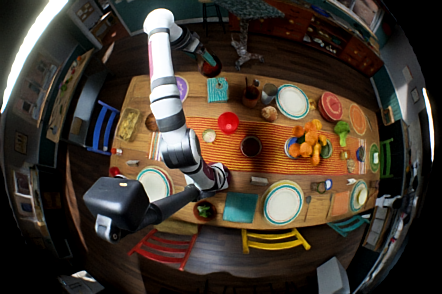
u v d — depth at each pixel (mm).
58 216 1290
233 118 832
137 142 925
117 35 2477
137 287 1224
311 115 860
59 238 950
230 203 798
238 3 961
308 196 754
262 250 1339
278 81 927
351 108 832
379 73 1183
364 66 1383
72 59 1823
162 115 225
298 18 1276
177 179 854
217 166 664
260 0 961
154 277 1307
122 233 148
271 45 1882
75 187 1703
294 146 559
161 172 864
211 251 1391
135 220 144
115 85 1997
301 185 780
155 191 838
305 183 779
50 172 1393
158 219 265
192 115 925
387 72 850
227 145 868
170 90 219
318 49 1734
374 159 705
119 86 1976
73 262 1024
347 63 1694
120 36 2422
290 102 871
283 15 873
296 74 1743
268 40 1911
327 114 768
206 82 966
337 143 799
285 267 1226
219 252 1381
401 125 577
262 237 758
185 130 260
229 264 1329
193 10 1836
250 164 834
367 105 1538
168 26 213
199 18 2040
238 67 1749
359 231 1108
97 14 1759
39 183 894
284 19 1409
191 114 927
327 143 771
